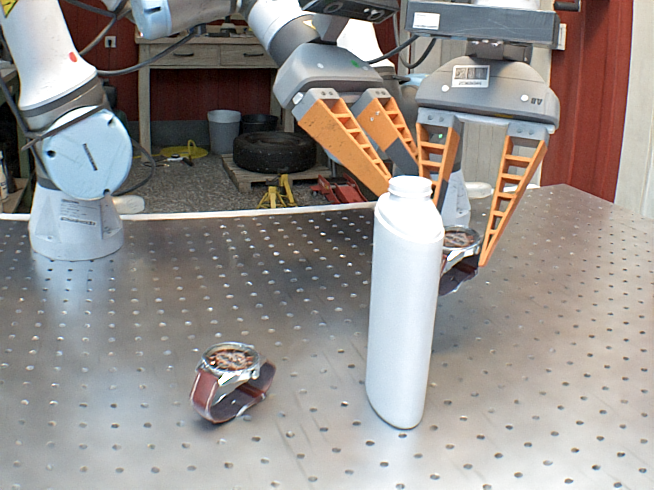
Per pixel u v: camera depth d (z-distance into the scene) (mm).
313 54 530
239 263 649
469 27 459
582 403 383
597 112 1751
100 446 303
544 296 583
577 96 1823
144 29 549
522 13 441
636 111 1576
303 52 523
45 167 485
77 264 587
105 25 4197
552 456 322
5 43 489
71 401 345
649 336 475
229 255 670
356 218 829
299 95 499
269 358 456
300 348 477
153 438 326
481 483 301
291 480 303
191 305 536
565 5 1574
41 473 255
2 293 483
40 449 279
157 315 506
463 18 462
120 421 337
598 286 599
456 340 498
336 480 307
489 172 2566
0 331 413
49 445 290
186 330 486
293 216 823
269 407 385
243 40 4101
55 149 475
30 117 483
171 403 372
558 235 767
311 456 331
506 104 488
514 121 498
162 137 4482
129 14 629
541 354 466
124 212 679
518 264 672
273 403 391
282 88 508
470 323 530
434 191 524
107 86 3999
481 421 373
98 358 413
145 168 3803
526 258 690
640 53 1560
